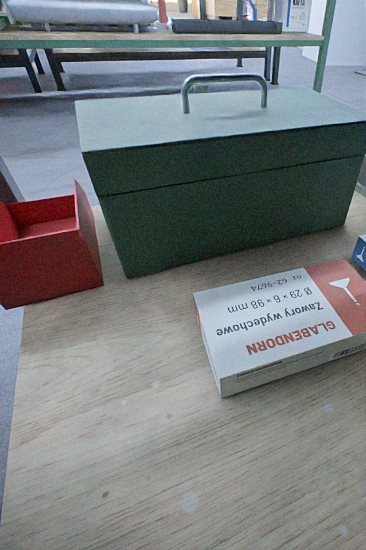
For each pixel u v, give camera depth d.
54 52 1.848
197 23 1.507
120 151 0.327
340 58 3.097
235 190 0.420
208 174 0.387
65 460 0.274
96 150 0.317
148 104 0.442
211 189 0.403
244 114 0.428
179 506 0.254
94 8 1.318
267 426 0.303
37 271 0.376
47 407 0.307
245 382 0.316
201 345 0.368
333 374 0.348
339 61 3.114
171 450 0.284
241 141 0.377
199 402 0.318
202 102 0.463
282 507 0.256
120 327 0.382
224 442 0.291
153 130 0.365
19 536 0.236
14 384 0.544
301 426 0.305
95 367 0.341
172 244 0.435
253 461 0.280
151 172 0.355
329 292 0.381
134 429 0.296
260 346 0.319
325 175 0.472
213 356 0.308
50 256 0.370
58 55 1.849
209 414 0.309
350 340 0.340
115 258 0.476
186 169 0.371
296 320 0.346
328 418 0.312
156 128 0.371
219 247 0.477
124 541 0.236
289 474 0.274
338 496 0.264
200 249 0.463
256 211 0.461
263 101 0.452
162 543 0.236
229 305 0.358
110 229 0.381
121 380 0.331
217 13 6.205
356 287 0.390
